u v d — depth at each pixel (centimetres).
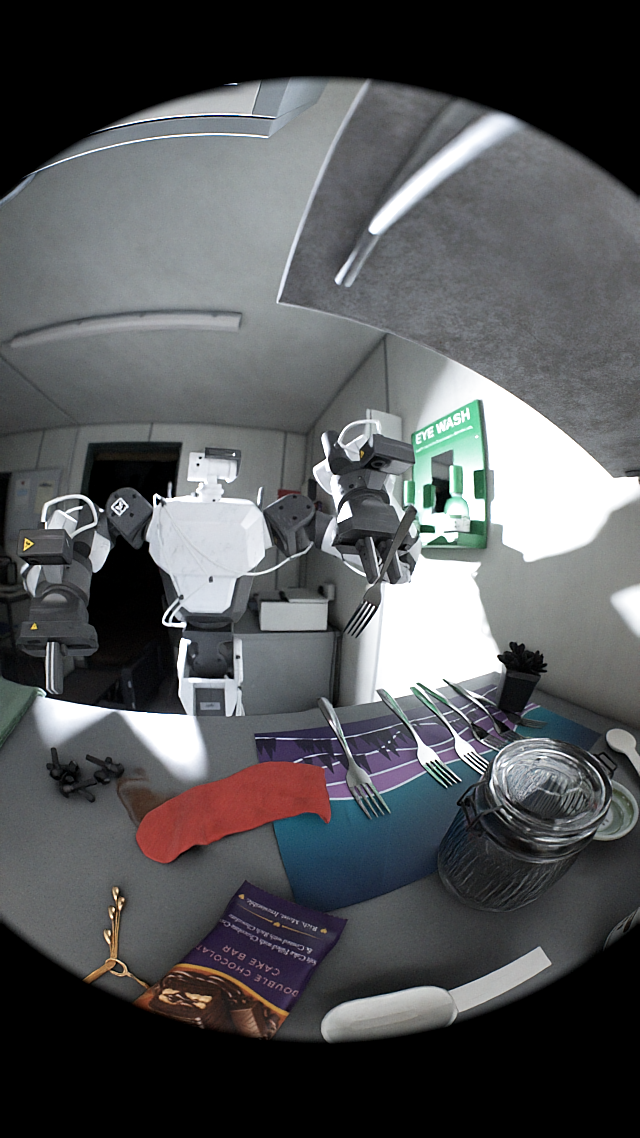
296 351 121.6
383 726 35.4
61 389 115.1
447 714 37.3
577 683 34.3
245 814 18.5
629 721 22.1
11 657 151.0
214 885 10.3
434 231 6.0
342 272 9.0
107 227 28.3
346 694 136.1
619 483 28.5
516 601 51.5
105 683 171.4
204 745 28.3
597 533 33.6
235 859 13.3
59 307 53.3
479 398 59.3
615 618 29.3
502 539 56.1
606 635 30.5
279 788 22.5
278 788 22.5
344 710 40.3
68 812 11.6
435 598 78.7
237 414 197.5
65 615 25.9
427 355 77.7
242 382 151.4
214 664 68.7
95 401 143.5
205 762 25.2
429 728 34.0
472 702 40.1
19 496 155.6
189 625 67.3
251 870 12.4
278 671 135.3
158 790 19.0
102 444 183.7
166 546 54.8
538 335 10.5
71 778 14.8
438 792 21.3
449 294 9.8
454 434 68.6
